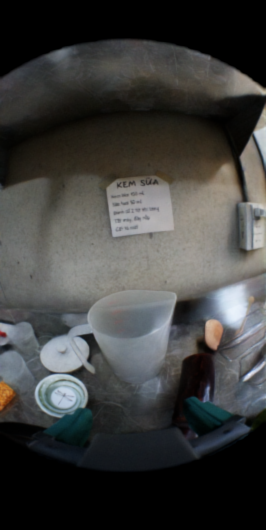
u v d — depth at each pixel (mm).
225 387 113
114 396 152
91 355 252
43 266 320
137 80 109
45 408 96
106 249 311
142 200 284
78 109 187
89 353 258
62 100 139
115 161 265
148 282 329
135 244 308
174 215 293
